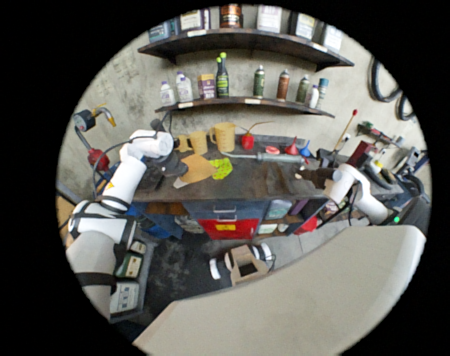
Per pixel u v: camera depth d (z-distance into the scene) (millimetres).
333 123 715
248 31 202
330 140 849
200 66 424
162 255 1006
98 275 62
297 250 1121
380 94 368
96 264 69
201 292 822
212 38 237
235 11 138
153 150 236
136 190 462
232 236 1026
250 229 881
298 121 738
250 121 748
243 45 318
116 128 585
